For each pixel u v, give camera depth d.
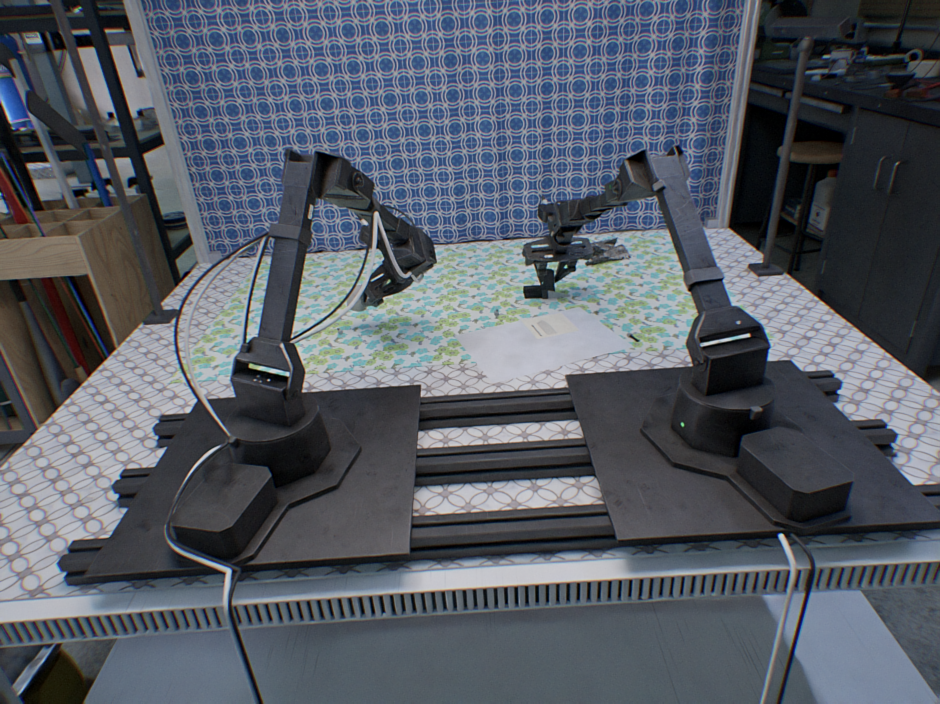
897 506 0.770
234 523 0.736
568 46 1.628
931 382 2.329
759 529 0.750
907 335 2.254
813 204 3.374
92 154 2.093
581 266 1.628
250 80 1.646
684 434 0.886
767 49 3.260
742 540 0.797
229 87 1.649
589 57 1.631
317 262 1.775
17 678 1.214
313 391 1.084
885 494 0.788
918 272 2.180
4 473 1.015
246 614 0.777
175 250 2.508
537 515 0.800
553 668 1.175
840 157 2.718
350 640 1.254
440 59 1.624
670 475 0.841
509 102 1.694
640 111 1.710
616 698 1.119
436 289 1.555
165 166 6.682
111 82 2.160
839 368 1.132
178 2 1.558
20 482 0.992
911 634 1.457
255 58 1.615
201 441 0.976
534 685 1.149
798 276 3.225
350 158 1.743
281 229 0.845
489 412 1.031
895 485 0.801
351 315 1.452
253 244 0.850
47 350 2.143
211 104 1.668
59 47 5.670
